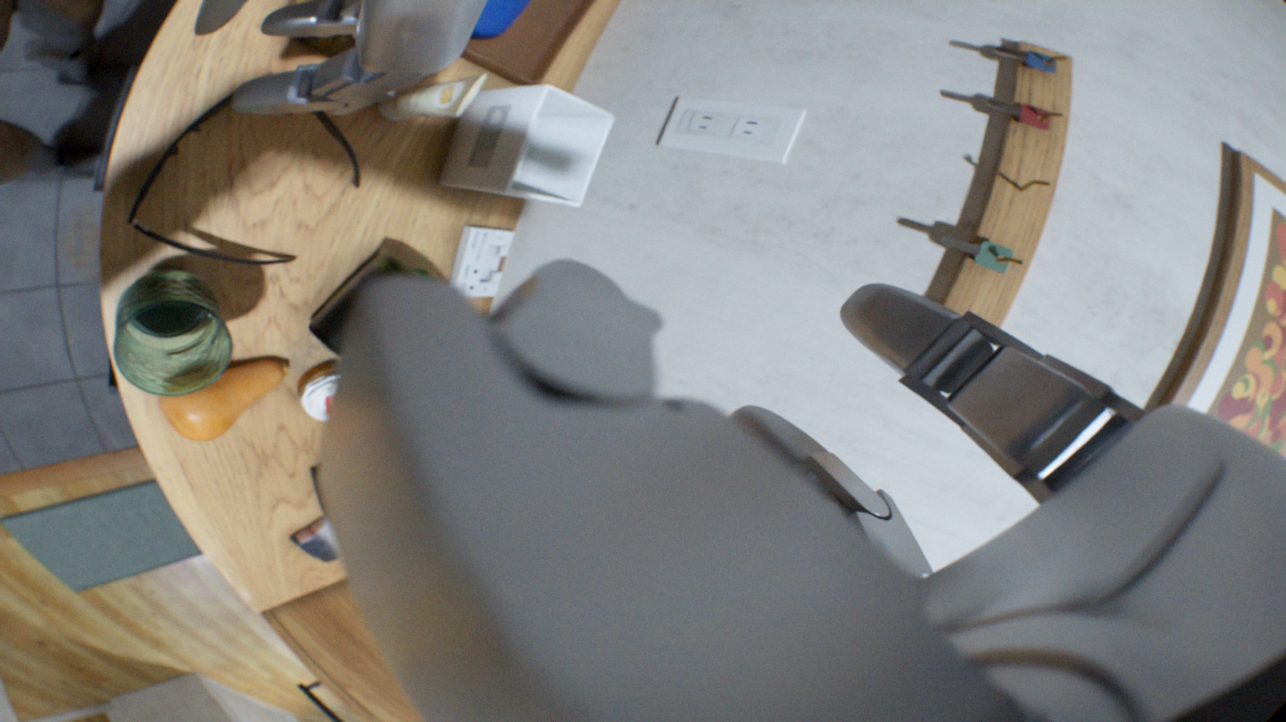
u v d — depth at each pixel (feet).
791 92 0.928
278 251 0.850
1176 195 0.435
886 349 0.293
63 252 1.184
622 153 1.232
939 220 0.838
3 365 0.892
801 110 0.915
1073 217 0.644
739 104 0.993
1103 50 0.375
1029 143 0.622
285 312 0.953
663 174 1.180
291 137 0.695
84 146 0.934
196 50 0.345
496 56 0.935
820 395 1.081
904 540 0.247
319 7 0.298
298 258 0.909
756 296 1.123
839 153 0.920
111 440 1.917
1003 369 0.201
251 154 0.642
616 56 1.154
